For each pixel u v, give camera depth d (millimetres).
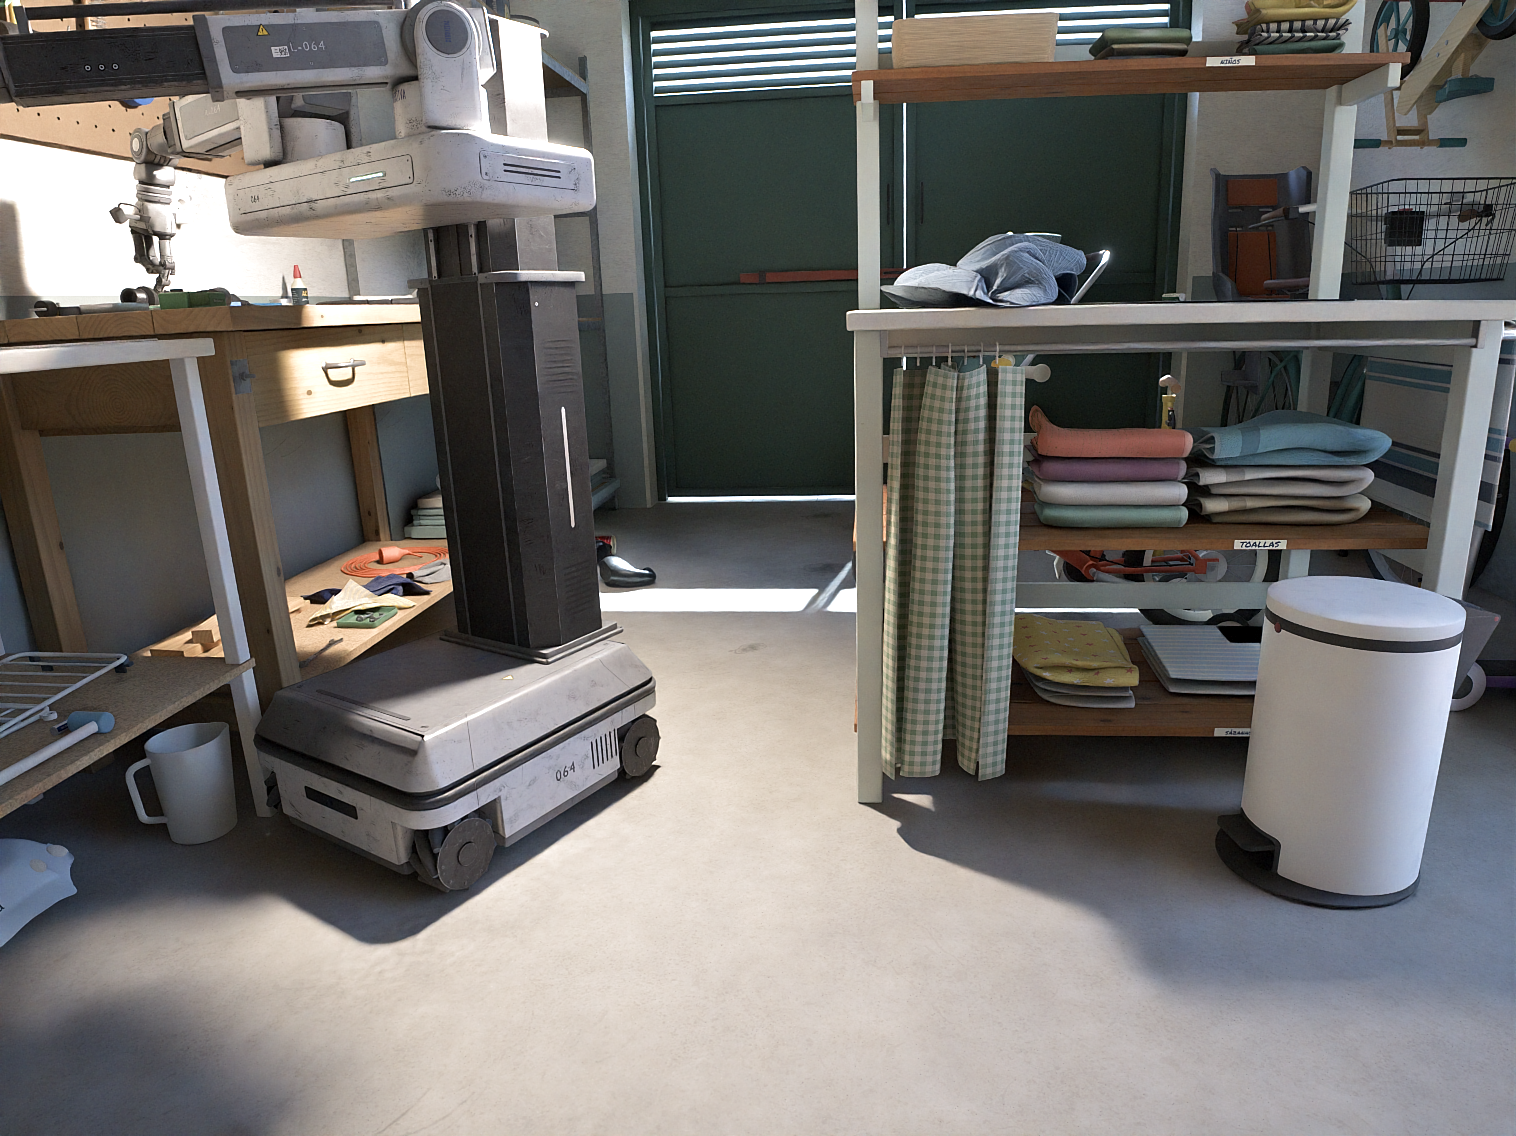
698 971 1262
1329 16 1633
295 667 1798
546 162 1322
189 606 2257
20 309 1776
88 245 1940
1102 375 4118
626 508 4307
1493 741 1807
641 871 1496
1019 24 1655
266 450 2557
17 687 1523
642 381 4160
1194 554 2332
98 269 1968
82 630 1841
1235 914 1333
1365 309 1332
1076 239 3980
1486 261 2708
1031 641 1870
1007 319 1390
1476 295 2761
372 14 1210
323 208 1349
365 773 1417
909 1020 1160
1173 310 1361
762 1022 1165
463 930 1360
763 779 1781
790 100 3952
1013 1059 1091
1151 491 1589
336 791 1466
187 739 1657
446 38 1217
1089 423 4179
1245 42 1704
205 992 1234
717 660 2397
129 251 2055
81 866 1536
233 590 1589
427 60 1215
